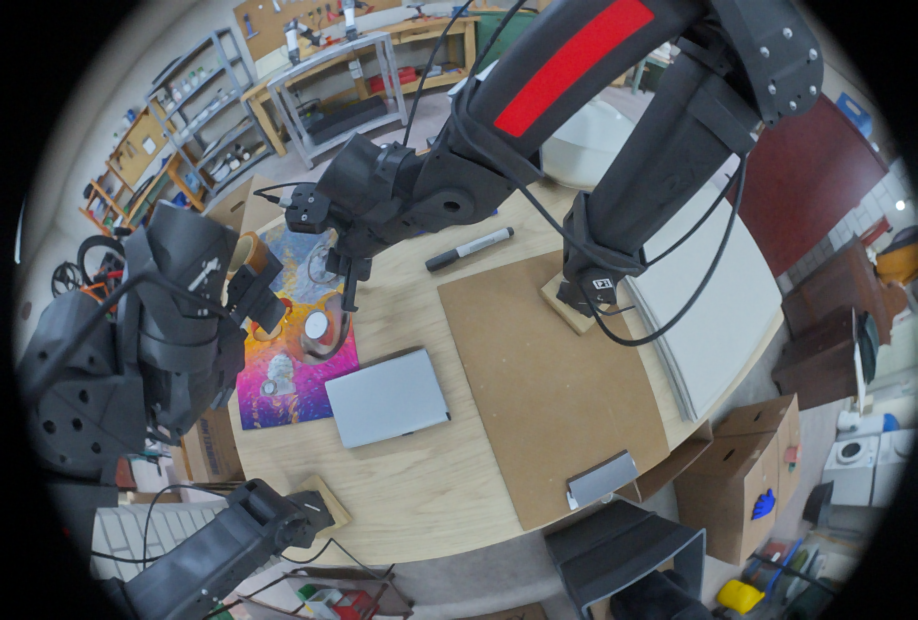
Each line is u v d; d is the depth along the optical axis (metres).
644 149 0.131
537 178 0.158
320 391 0.342
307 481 0.282
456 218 0.205
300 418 0.329
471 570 0.831
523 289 0.381
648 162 0.130
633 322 0.363
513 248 0.407
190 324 0.071
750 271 0.360
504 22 0.092
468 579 0.810
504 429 0.322
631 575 0.368
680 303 0.343
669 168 0.122
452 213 0.200
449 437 0.323
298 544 0.168
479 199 0.191
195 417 0.076
